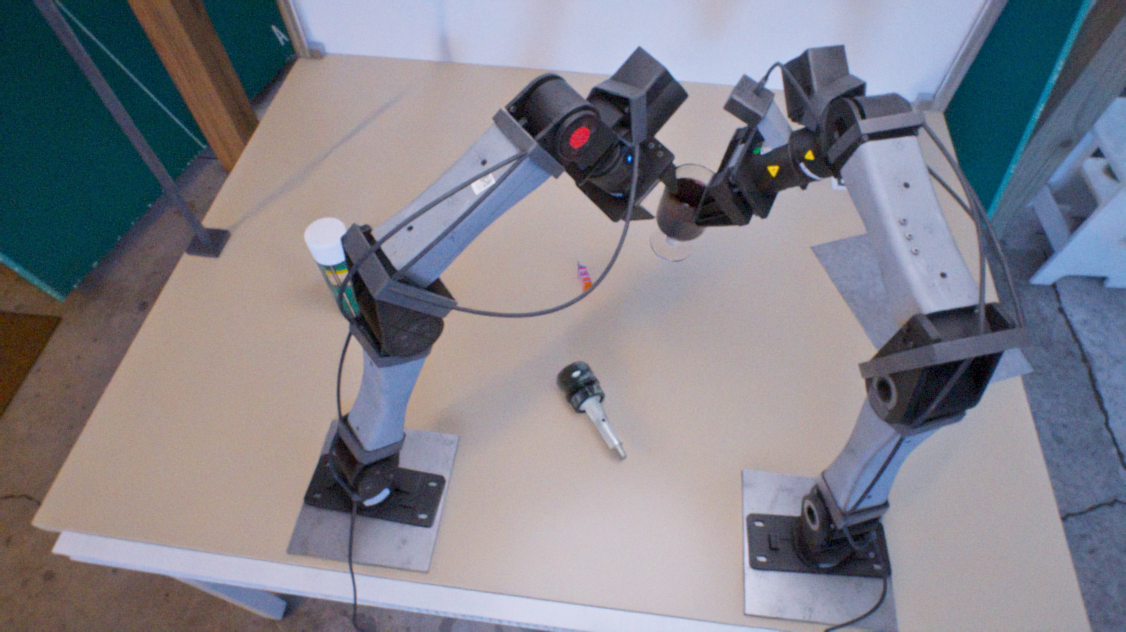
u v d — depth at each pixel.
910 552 0.892
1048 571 0.877
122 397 1.015
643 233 1.209
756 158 0.746
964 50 1.284
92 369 2.014
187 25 1.989
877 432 0.642
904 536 0.904
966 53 1.288
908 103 0.611
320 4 1.411
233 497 0.929
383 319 0.601
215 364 1.049
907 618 0.845
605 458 0.966
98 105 2.161
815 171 0.704
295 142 1.341
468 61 1.488
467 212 0.556
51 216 2.045
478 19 1.396
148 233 2.324
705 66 1.423
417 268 0.590
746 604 0.846
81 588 1.655
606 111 0.630
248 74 2.617
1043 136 1.931
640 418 1.002
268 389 1.025
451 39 1.445
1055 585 0.867
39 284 2.015
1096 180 2.156
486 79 1.459
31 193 2.000
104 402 1.010
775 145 0.725
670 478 0.950
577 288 1.138
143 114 2.281
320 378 1.037
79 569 1.681
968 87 1.749
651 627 0.841
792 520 0.897
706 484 0.945
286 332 1.084
